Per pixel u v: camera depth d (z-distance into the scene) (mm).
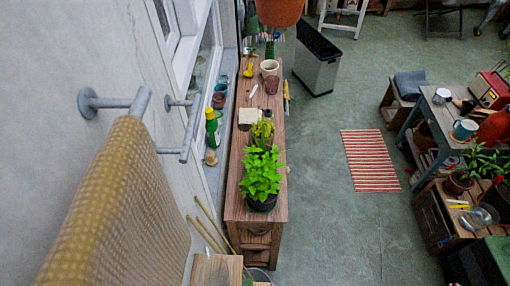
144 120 416
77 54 265
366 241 1812
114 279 209
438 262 1716
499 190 1435
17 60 202
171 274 357
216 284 684
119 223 214
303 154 2267
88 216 191
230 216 1112
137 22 388
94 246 183
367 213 1930
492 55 2959
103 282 193
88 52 282
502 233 1483
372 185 2057
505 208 1399
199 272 703
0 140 190
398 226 1864
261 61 1743
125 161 229
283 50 3185
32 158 216
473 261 1411
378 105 2576
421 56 3008
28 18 211
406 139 2317
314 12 3556
